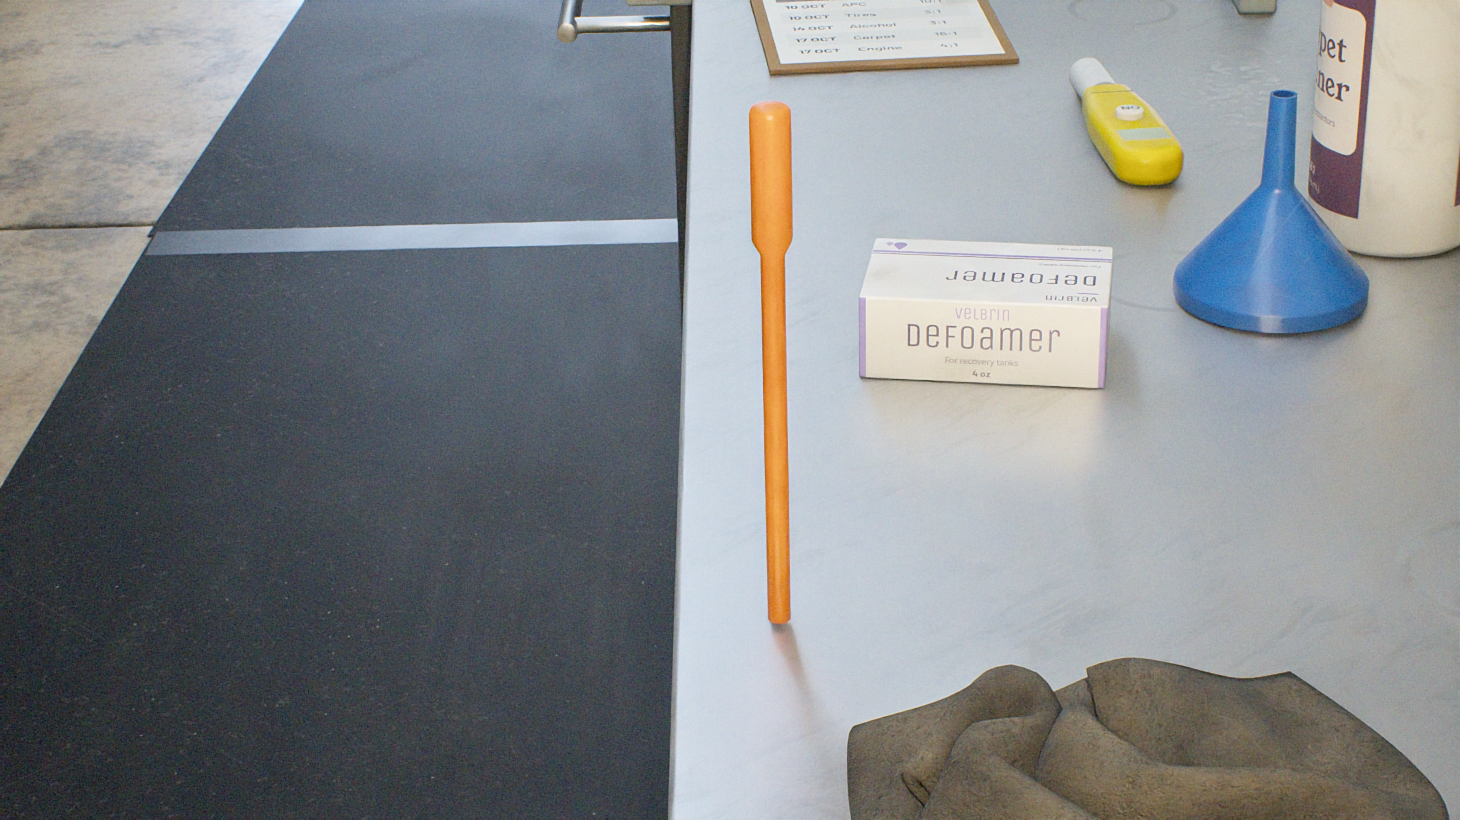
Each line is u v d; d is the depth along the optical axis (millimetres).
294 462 3128
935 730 877
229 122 4215
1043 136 1472
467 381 3318
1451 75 1261
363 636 2761
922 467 1114
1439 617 993
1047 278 1190
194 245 3749
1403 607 1000
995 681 888
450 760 2547
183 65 4494
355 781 2518
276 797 2497
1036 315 1167
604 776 2516
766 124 908
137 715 2633
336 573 2884
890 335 1183
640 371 3332
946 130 1485
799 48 1609
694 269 1313
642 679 2671
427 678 2683
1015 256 1214
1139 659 889
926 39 1618
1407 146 1274
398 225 3798
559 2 4749
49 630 2788
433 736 2586
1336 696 946
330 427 3210
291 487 3070
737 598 1019
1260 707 919
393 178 3970
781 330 946
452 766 2537
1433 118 1268
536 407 3246
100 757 2566
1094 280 1187
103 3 4831
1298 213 1233
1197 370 1194
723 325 1251
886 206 1383
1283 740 908
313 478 3089
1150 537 1055
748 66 1594
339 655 2728
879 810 878
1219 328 1234
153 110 4289
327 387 3313
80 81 4432
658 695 2643
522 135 4125
